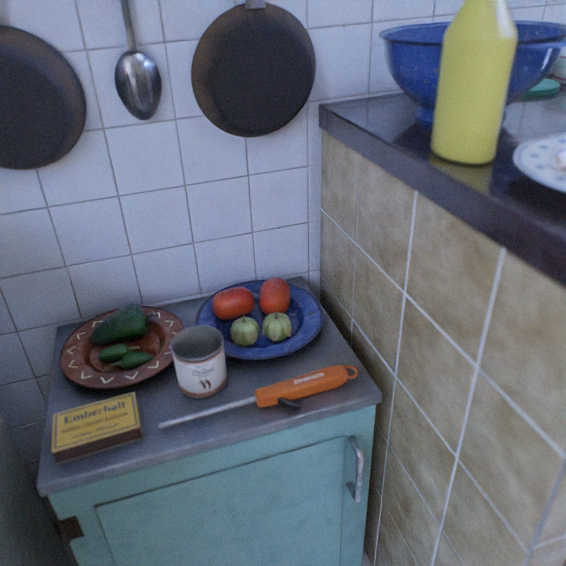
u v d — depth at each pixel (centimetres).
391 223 65.0
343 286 86.3
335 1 74.1
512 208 43.0
